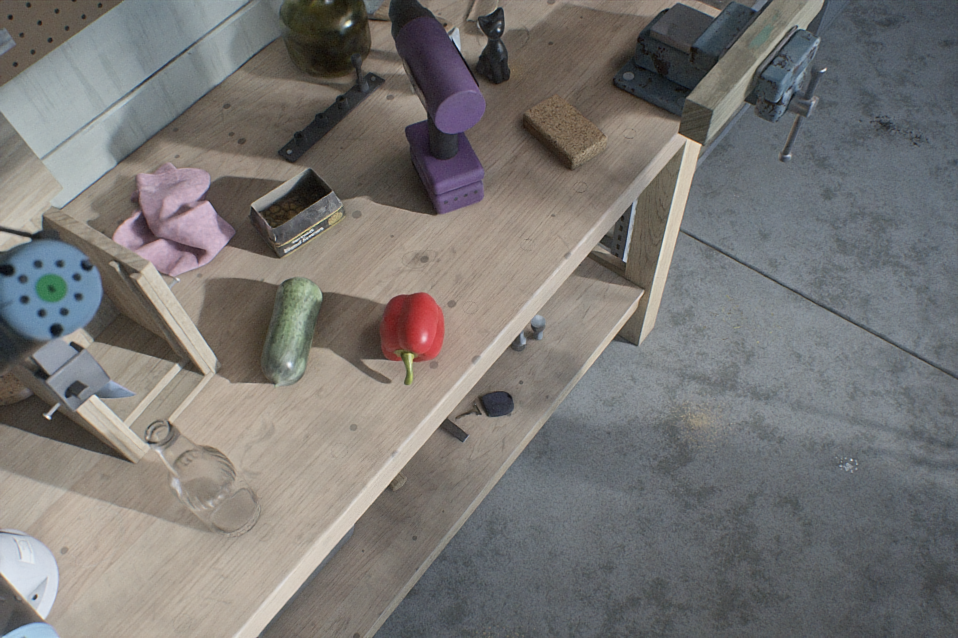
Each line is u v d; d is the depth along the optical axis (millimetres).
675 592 1710
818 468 1827
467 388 1022
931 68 2425
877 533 1746
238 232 1126
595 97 1214
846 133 2318
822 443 1856
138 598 879
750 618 1675
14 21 955
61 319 515
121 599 880
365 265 1085
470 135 1191
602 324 1767
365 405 980
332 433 964
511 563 1762
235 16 1246
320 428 968
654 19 1185
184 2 1157
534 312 1075
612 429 1905
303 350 985
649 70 1205
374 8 1324
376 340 1025
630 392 1950
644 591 1715
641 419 1913
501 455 1629
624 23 1292
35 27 978
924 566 1706
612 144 1165
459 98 903
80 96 1105
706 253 2139
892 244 2117
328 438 961
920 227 2139
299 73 1281
